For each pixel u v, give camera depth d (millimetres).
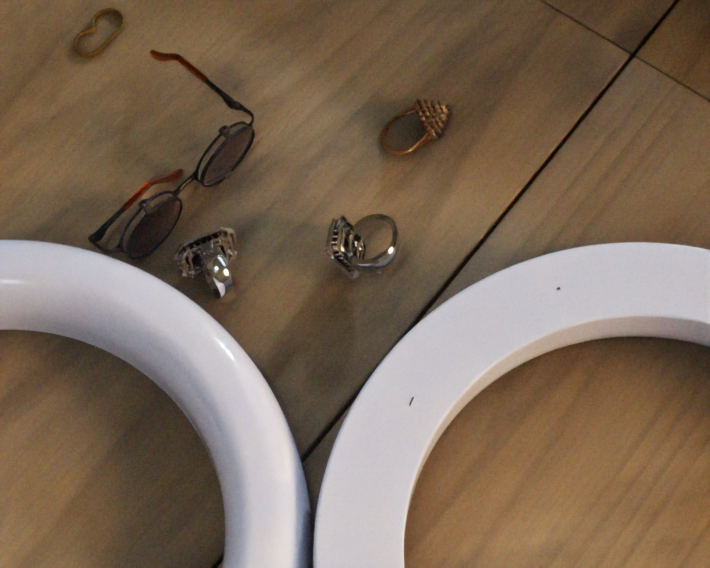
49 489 602
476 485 601
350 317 633
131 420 614
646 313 599
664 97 679
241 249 648
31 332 632
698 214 653
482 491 600
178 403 612
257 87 684
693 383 618
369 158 667
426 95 681
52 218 656
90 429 613
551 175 662
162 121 676
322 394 618
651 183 660
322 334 630
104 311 606
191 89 684
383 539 560
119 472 605
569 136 671
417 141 670
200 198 659
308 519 579
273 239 650
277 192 660
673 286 604
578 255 610
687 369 621
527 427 611
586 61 688
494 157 666
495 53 690
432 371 589
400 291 638
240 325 632
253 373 595
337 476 571
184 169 665
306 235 650
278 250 647
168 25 699
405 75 685
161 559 589
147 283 609
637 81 683
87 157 669
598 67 686
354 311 635
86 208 658
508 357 594
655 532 591
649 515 594
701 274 606
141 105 680
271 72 687
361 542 559
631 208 654
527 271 607
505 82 683
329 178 663
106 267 612
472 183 661
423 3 703
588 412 613
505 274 607
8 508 598
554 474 602
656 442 607
